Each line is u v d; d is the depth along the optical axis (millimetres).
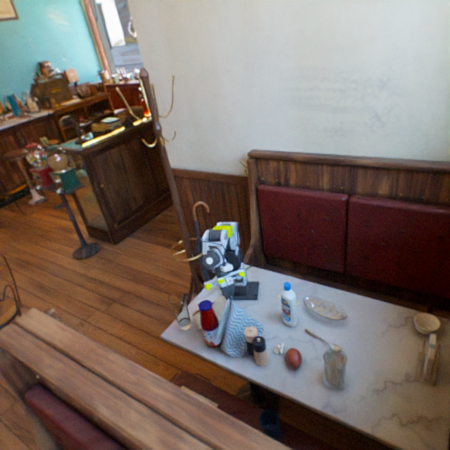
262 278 1779
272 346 1411
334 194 1779
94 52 8918
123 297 2991
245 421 1446
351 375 1252
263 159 1944
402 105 1499
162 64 2069
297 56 1628
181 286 3000
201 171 2332
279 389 1248
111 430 860
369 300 1544
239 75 1838
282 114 1821
